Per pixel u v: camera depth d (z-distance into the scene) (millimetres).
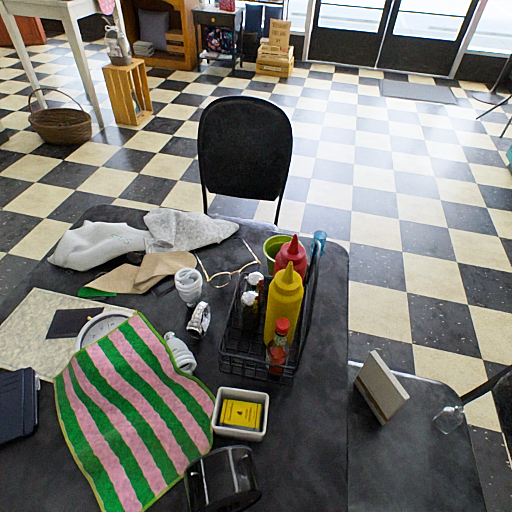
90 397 576
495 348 1543
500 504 1126
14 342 669
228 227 930
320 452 559
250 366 659
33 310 723
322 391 631
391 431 848
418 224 2155
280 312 575
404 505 739
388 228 2114
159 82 3710
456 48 4027
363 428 848
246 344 692
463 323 1633
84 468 515
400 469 788
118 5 2777
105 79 2712
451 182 2523
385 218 2184
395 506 737
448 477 780
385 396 801
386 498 746
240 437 552
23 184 2275
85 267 799
